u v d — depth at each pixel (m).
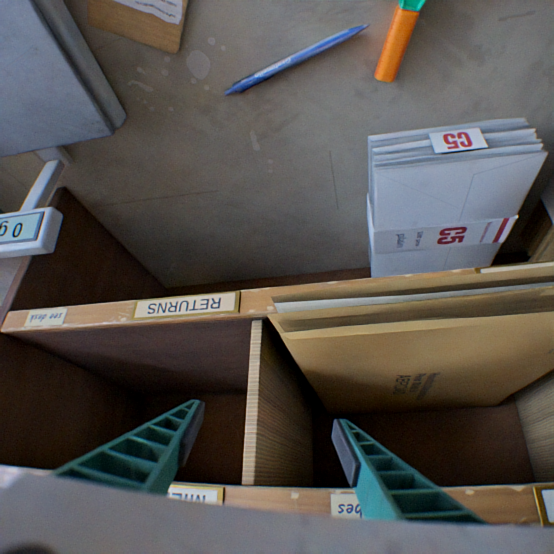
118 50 0.291
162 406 0.541
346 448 0.110
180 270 0.611
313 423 0.477
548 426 0.347
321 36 0.281
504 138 0.324
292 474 0.329
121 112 0.328
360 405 0.411
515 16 0.256
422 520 0.072
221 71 0.309
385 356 0.252
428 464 0.418
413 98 0.326
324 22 0.271
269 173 0.416
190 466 0.484
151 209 0.475
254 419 0.242
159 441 0.099
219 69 0.307
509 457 0.400
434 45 0.282
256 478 0.225
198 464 0.483
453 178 0.332
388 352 0.244
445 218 0.383
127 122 0.356
